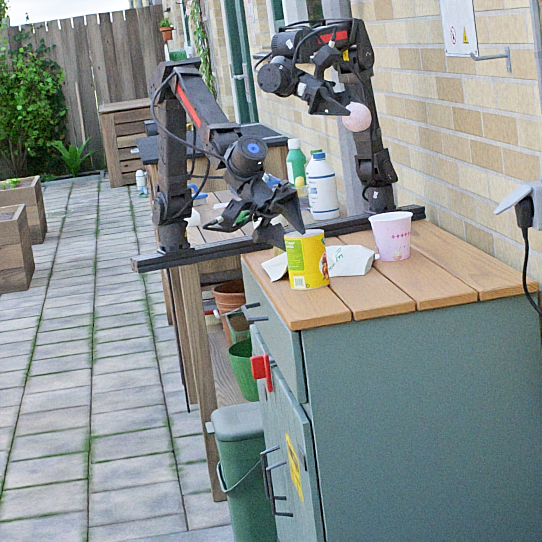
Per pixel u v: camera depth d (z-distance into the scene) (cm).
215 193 476.7
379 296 223.5
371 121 286.4
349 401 219.4
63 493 405.1
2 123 1366.2
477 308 219.3
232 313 440.5
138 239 915.5
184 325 481.2
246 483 321.2
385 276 241.8
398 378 219.7
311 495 221.9
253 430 320.6
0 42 1376.8
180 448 436.7
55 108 1415.5
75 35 1411.7
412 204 303.1
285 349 226.4
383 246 253.2
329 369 217.9
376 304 217.7
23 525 380.3
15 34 1403.2
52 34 1408.4
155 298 697.7
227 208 237.4
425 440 222.4
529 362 222.2
